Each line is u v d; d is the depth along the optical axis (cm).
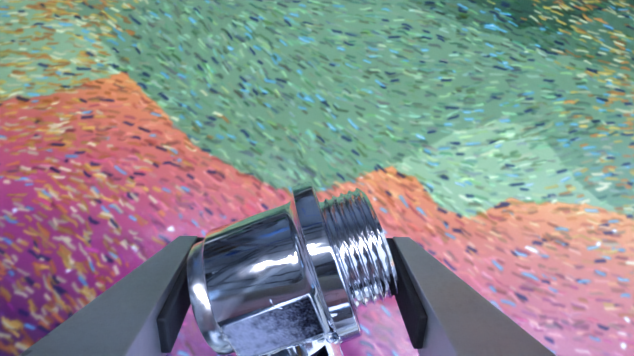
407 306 8.5
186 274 8.8
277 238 8.1
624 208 23.8
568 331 21.3
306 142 24.7
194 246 9.0
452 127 25.4
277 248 8.0
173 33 27.3
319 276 7.4
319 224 7.7
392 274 8.2
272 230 8.3
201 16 27.9
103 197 23.1
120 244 22.2
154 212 22.9
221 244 8.4
